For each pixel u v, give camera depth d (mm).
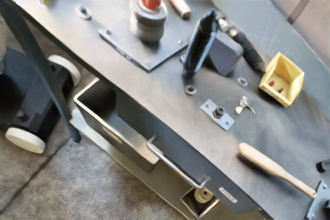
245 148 482
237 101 536
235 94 537
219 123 500
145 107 439
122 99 463
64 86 1016
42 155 1073
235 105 531
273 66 512
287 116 604
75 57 434
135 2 356
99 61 405
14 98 899
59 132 1120
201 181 609
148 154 1068
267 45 592
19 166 1016
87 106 867
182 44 480
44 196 1063
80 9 392
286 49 570
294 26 600
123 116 535
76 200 1136
